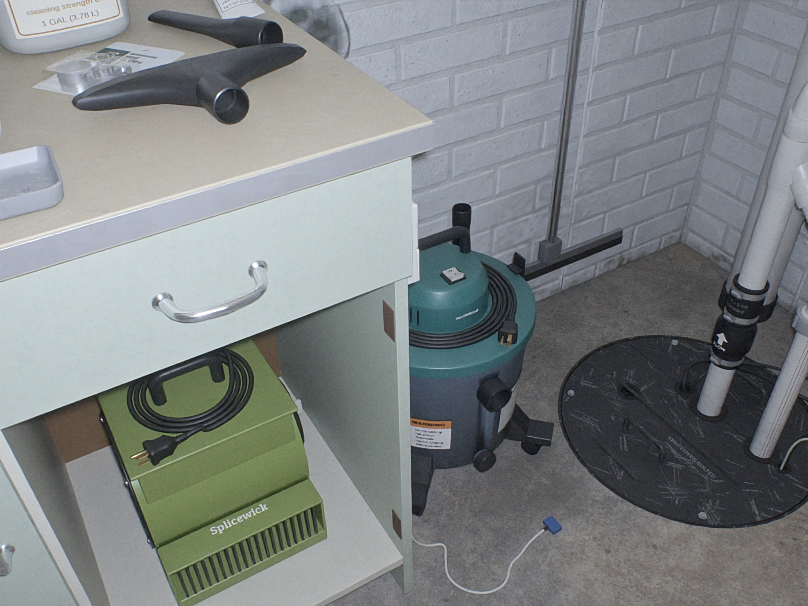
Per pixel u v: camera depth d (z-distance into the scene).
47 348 0.687
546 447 1.569
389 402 1.054
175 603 1.200
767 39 1.686
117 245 0.644
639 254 2.043
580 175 1.746
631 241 1.999
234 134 0.729
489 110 1.500
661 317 1.874
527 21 1.430
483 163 1.570
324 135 0.723
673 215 2.025
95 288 0.679
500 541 1.402
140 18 0.986
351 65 0.851
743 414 1.629
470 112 1.478
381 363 1.029
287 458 1.183
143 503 1.091
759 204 1.691
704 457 1.543
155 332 0.737
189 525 1.145
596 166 1.757
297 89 0.805
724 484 1.491
